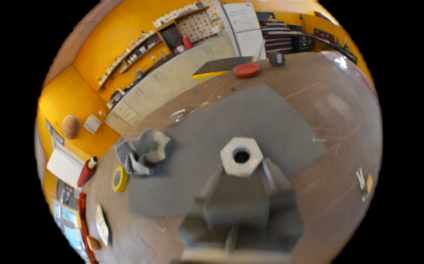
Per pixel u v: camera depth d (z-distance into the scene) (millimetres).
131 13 592
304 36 921
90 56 793
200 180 211
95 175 535
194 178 219
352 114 100
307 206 106
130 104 1731
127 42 1115
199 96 391
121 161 266
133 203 241
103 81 1358
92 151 1276
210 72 1044
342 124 121
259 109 247
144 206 223
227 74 413
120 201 272
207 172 215
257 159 155
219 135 253
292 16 818
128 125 2084
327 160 121
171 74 1575
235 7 728
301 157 151
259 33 1126
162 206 207
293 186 138
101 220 213
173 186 226
